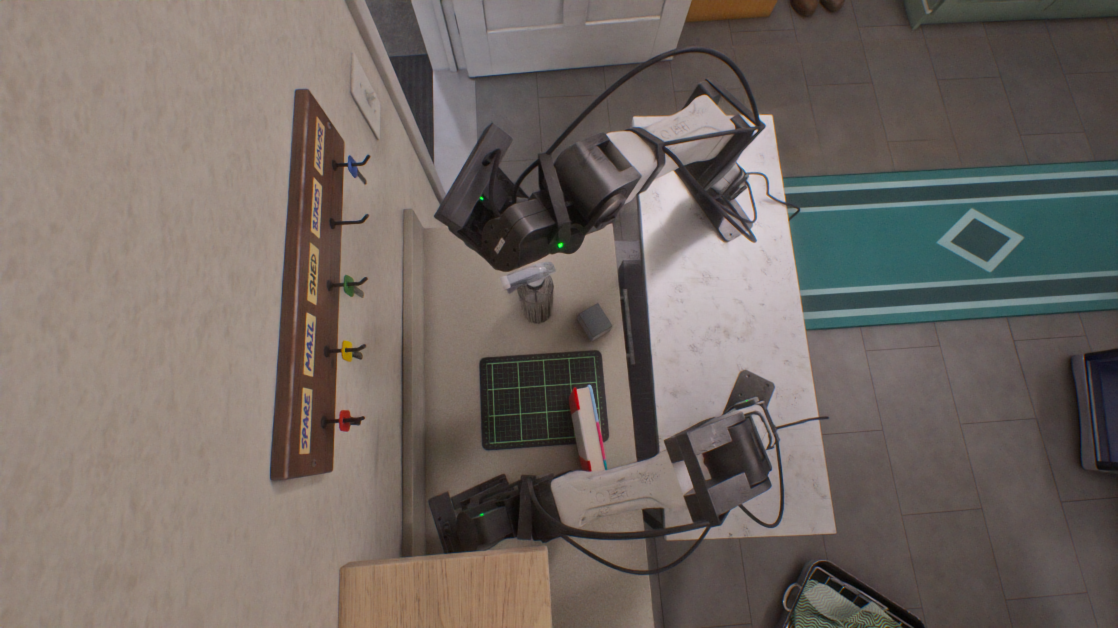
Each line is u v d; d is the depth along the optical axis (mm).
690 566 1716
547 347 974
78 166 273
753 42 2247
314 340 507
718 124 595
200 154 375
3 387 228
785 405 948
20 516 232
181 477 334
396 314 859
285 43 520
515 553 576
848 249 2009
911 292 1972
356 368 659
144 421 307
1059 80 2241
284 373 459
